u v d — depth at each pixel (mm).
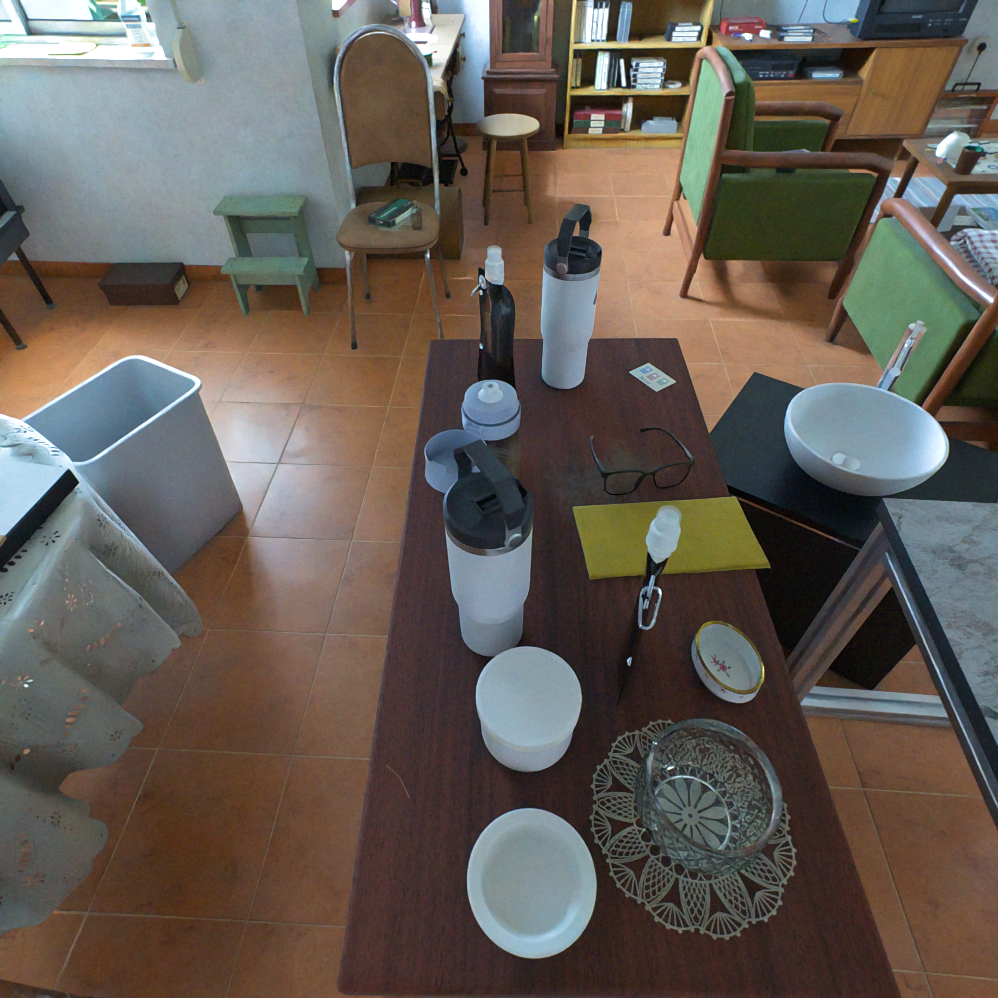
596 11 3753
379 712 711
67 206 2889
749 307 2872
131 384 1831
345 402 2449
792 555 1494
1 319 2618
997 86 4095
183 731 1572
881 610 1441
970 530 927
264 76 2462
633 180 3881
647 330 2759
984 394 1925
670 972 549
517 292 2997
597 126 4148
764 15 3890
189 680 1664
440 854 613
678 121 4302
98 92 2543
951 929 1279
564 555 857
